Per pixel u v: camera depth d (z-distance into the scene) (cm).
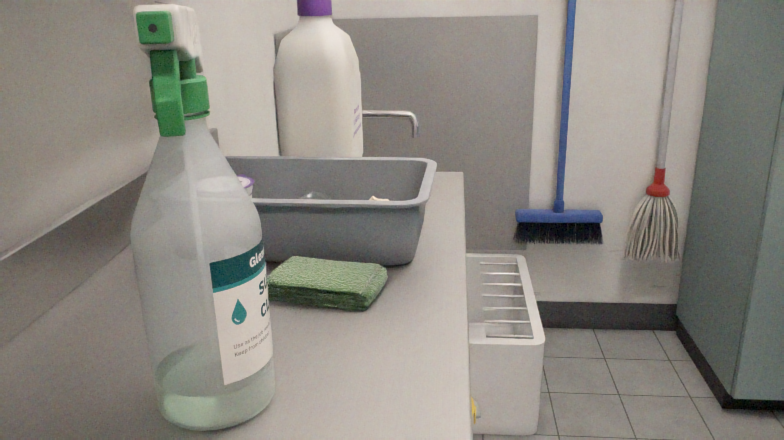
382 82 209.6
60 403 47.9
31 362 53.3
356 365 51.8
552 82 205.4
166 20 33.8
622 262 223.0
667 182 212.6
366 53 207.1
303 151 88.5
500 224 221.9
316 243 69.2
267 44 142.2
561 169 208.4
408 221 67.2
